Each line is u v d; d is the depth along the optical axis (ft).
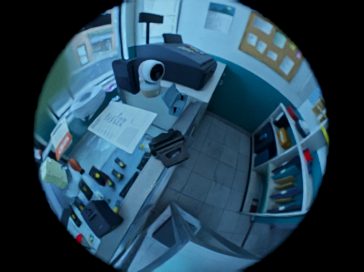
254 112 4.039
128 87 1.015
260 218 2.202
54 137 0.565
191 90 1.312
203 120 5.338
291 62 1.263
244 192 3.391
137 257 1.433
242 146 4.743
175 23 2.208
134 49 3.794
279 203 1.790
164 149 0.649
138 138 0.795
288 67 1.513
